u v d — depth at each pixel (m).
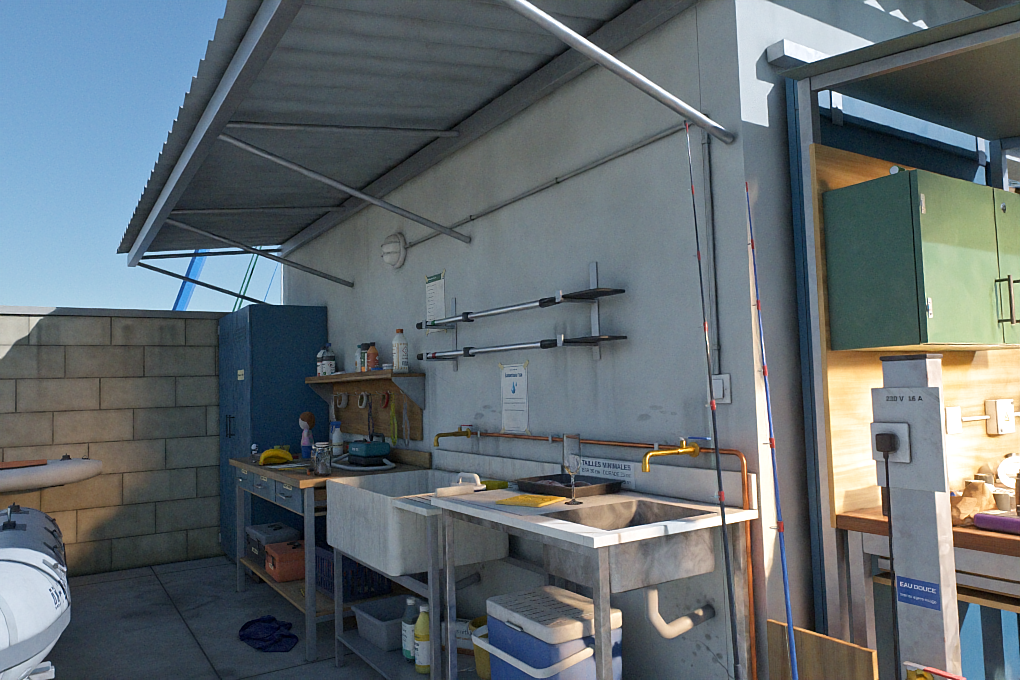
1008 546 1.604
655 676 2.406
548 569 2.035
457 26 2.498
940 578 1.516
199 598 4.584
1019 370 2.570
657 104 2.413
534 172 3.024
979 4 3.161
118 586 4.942
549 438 2.851
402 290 4.148
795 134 2.172
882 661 2.223
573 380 2.791
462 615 3.527
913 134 2.490
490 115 3.232
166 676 3.312
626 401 2.534
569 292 2.816
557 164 2.887
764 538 2.050
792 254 2.203
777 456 2.103
